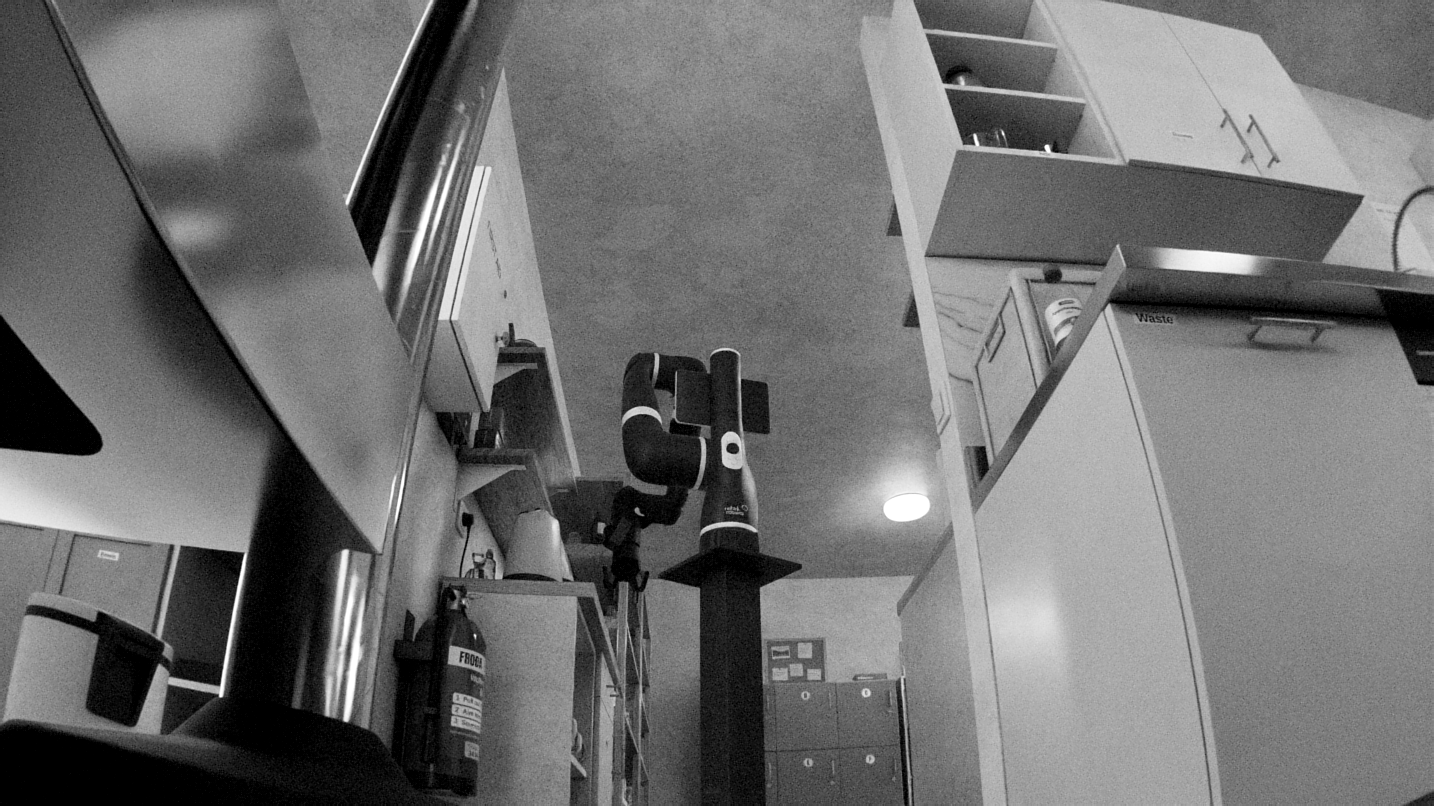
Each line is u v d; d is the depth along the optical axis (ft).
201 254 0.234
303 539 0.380
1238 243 6.093
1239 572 2.679
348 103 8.997
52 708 2.700
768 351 13.154
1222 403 3.101
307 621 0.359
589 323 12.539
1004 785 4.194
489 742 5.903
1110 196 5.748
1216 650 2.513
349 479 0.367
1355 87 8.289
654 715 19.149
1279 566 2.685
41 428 0.332
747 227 10.919
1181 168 5.476
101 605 5.308
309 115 0.309
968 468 5.254
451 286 5.754
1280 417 3.068
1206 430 3.026
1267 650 2.499
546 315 12.287
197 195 0.229
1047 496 3.996
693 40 8.545
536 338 11.481
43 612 2.931
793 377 13.742
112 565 5.509
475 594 6.044
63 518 0.393
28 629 2.894
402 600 5.728
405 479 0.455
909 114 6.646
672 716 19.149
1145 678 2.863
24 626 2.927
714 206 10.604
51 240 0.207
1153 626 2.856
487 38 0.635
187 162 0.221
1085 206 5.846
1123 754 2.940
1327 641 2.498
